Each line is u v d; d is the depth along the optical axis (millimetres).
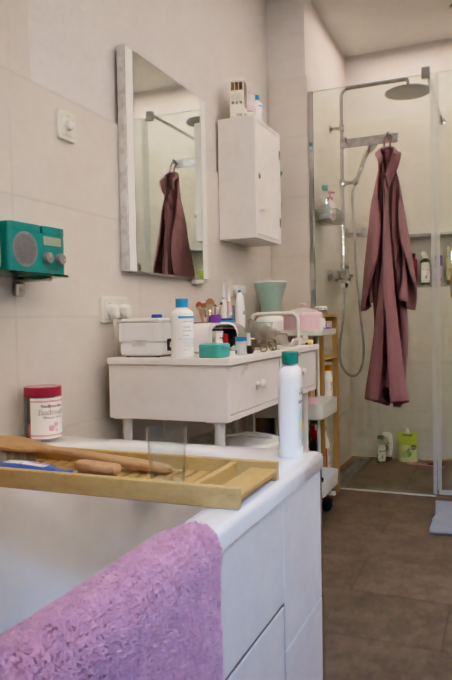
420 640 1761
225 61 2885
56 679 540
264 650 1074
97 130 1954
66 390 1808
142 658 667
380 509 2965
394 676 1587
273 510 1119
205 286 2654
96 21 1970
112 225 2026
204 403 1805
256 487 1051
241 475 1108
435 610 1938
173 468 1169
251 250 3140
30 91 1678
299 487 1261
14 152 1621
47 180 1738
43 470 1120
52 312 1754
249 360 1896
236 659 962
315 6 3476
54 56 1784
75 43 1872
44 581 1441
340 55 4045
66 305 1811
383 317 3059
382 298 3065
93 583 691
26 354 1658
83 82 1907
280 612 1151
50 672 539
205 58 2691
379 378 3069
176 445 1502
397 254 3074
